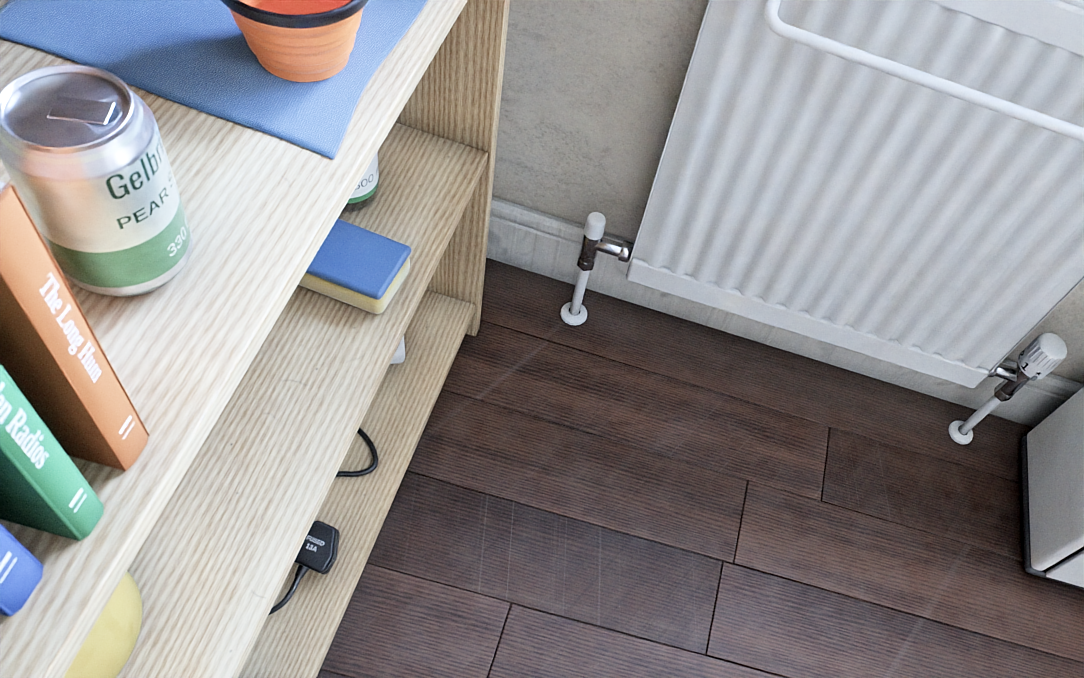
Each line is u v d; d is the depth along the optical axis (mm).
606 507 1239
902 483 1383
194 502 733
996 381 1428
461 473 1212
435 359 1201
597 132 1184
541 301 1396
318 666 968
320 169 588
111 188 434
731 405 1382
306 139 597
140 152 437
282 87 616
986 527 1378
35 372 381
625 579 1190
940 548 1337
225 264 533
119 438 436
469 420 1257
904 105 942
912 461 1410
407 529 1153
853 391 1455
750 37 916
